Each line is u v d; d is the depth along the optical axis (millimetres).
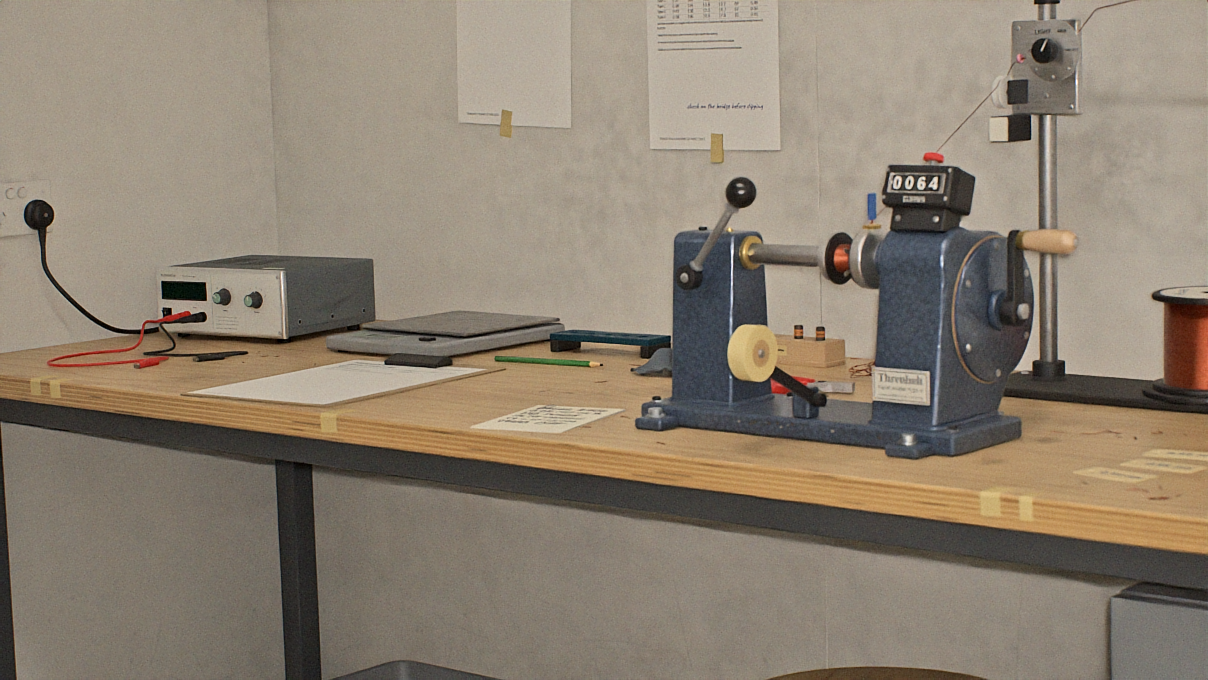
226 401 2664
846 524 2165
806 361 2807
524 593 3297
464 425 2447
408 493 3429
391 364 2898
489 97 3227
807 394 2277
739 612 3046
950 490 2035
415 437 2465
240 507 3526
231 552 3518
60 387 2863
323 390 2704
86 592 3321
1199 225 2560
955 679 2386
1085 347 2669
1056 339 2570
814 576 2960
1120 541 1932
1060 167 2664
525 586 3295
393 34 3339
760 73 2920
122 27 3307
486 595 3347
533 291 3219
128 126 3326
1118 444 2223
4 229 3169
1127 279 2625
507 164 3223
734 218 2977
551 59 3145
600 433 2372
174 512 3431
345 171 3437
